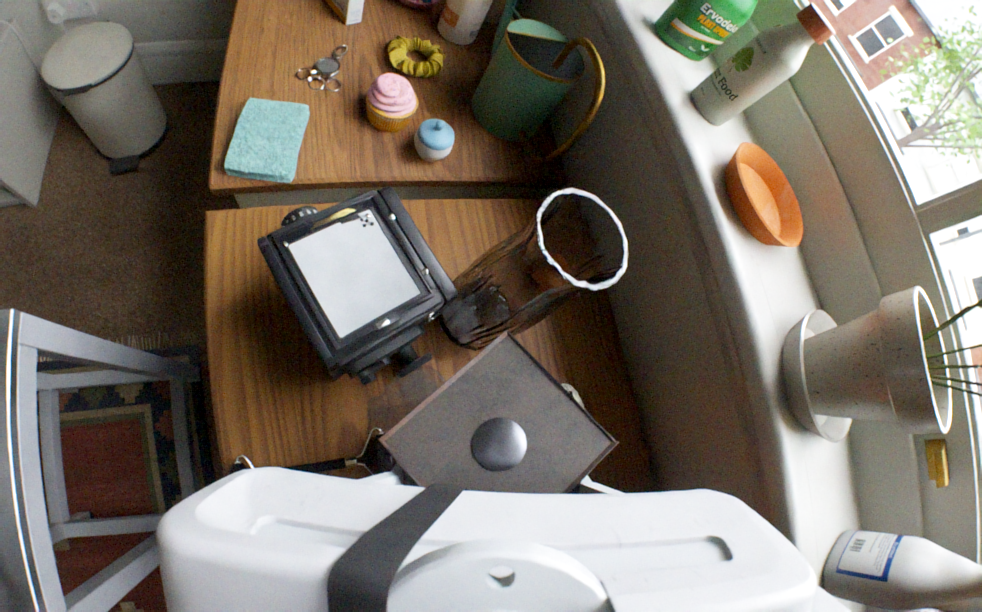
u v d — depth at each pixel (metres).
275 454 0.284
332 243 0.243
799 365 0.274
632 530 0.108
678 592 0.075
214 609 0.061
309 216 0.242
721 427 0.370
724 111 0.338
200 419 0.808
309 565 0.065
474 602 0.073
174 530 0.066
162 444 0.748
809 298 0.358
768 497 0.283
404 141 0.428
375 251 0.255
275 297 0.318
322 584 0.064
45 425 0.536
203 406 0.822
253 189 0.350
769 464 0.282
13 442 0.220
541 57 0.458
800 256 0.373
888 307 0.226
